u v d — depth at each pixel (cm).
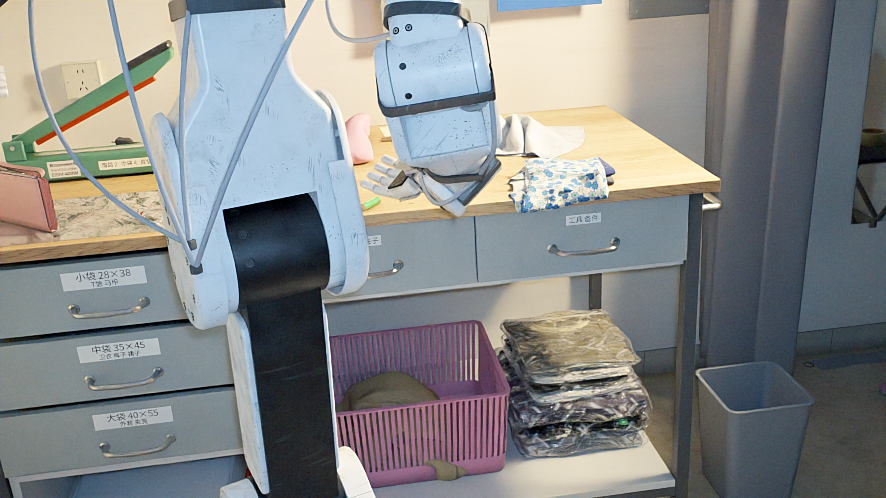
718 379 218.0
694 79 241.1
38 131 195.7
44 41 215.0
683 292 185.2
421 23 97.2
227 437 180.5
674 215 177.0
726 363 245.9
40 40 214.8
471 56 95.7
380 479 203.4
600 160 180.7
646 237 177.8
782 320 233.4
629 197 172.1
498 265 175.5
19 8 211.7
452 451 211.1
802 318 272.7
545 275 177.7
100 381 172.4
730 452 203.9
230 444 181.2
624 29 233.6
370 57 227.0
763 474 206.9
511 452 214.8
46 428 174.3
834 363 270.7
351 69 227.4
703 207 184.3
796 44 208.4
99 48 217.3
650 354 268.8
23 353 168.2
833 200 259.9
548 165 178.7
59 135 105.5
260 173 105.3
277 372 114.1
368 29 224.5
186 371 174.2
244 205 108.4
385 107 97.6
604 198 169.6
